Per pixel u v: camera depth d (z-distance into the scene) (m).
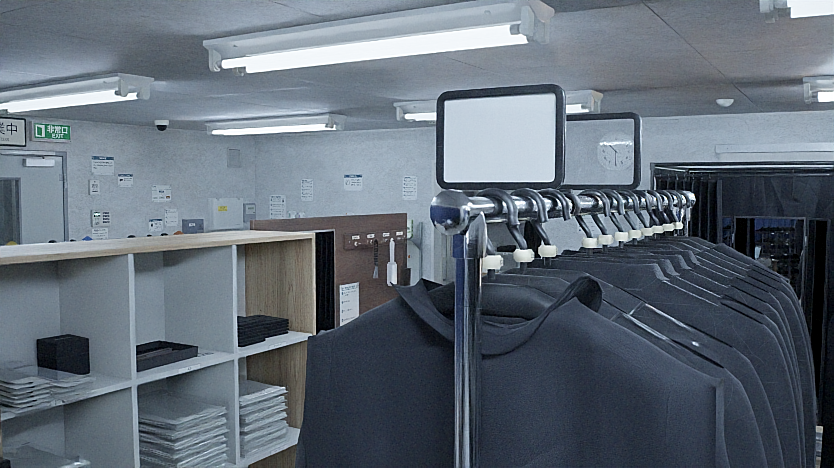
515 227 0.771
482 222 0.646
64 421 2.376
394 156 6.854
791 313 1.092
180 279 2.667
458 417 0.659
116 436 2.237
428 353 0.720
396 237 4.028
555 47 2.892
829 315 4.943
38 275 2.287
